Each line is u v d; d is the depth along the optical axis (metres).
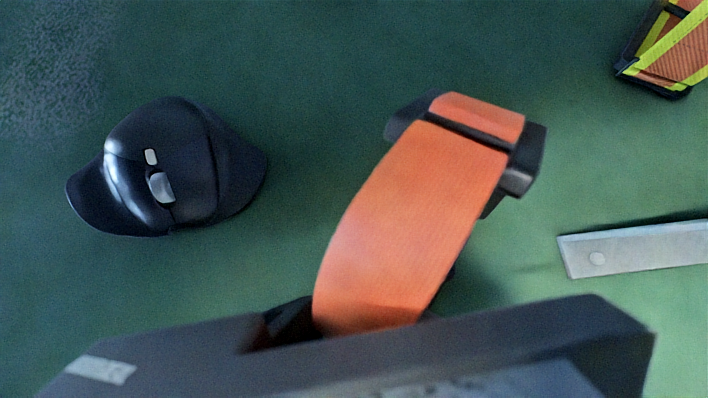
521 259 0.170
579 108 0.196
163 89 0.201
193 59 0.207
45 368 0.155
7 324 0.161
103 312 0.163
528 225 0.175
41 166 0.186
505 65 0.205
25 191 0.181
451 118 0.057
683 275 0.167
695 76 0.165
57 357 0.157
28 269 0.169
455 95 0.065
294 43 0.210
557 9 0.218
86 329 0.160
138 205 0.153
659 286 0.166
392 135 0.059
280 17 0.217
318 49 0.209
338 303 0.051
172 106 0.169
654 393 0.152
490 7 0.219
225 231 0.175
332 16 0.217
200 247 0.172
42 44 0.211
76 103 0.198
